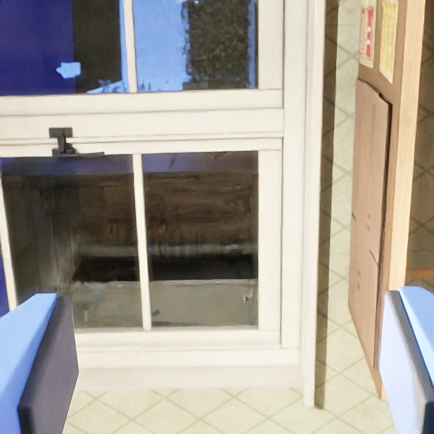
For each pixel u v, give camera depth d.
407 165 1.602
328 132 2.154
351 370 2.425
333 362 2.417
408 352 0.120
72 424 2.532
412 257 2.281
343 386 2.447
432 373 0.113
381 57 1.701
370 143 1.810
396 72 1.571
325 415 2.488
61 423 0.130
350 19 2.043
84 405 2.504
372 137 1.780
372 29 1.810
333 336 2.384
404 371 0.122
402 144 1.587
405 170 1.606
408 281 2.309
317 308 2.351
